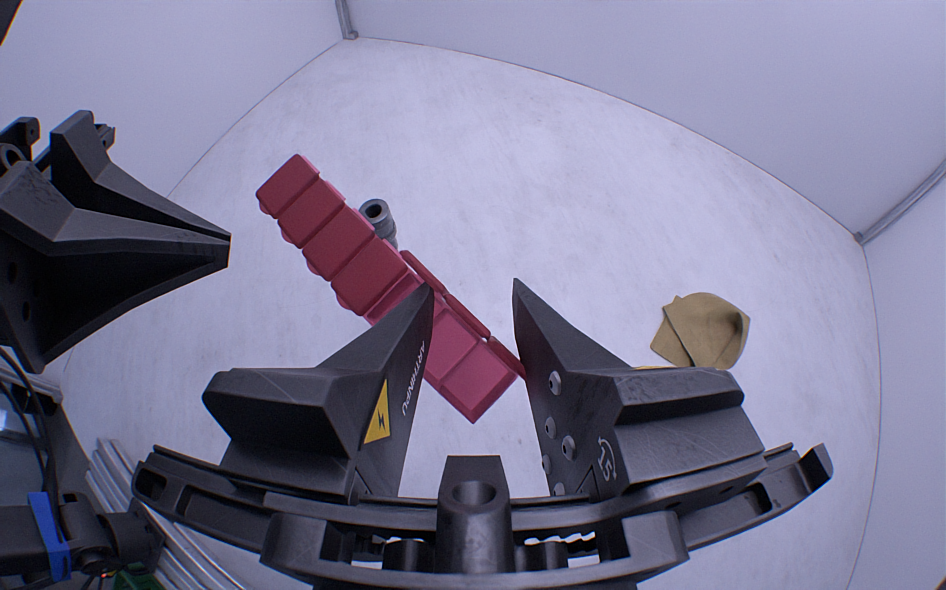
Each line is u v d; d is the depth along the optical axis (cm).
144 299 7.8
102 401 29.0
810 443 30.4
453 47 64.3
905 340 29.7
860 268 44.4
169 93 37.1
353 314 37.7
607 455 5.2
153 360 33.0
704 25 38.4
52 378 26.8
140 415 29.5
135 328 34.7
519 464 31.2
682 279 41.1
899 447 23.2
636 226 44.6
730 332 36.5
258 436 5.4
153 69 31.8
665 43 44.9
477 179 47.1
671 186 48.7
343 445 5.3
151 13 25.6
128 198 7.0
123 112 30.3
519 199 45.7
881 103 26.2
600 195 46.8
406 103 55.2
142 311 36.0
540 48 57.1
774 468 5.5
